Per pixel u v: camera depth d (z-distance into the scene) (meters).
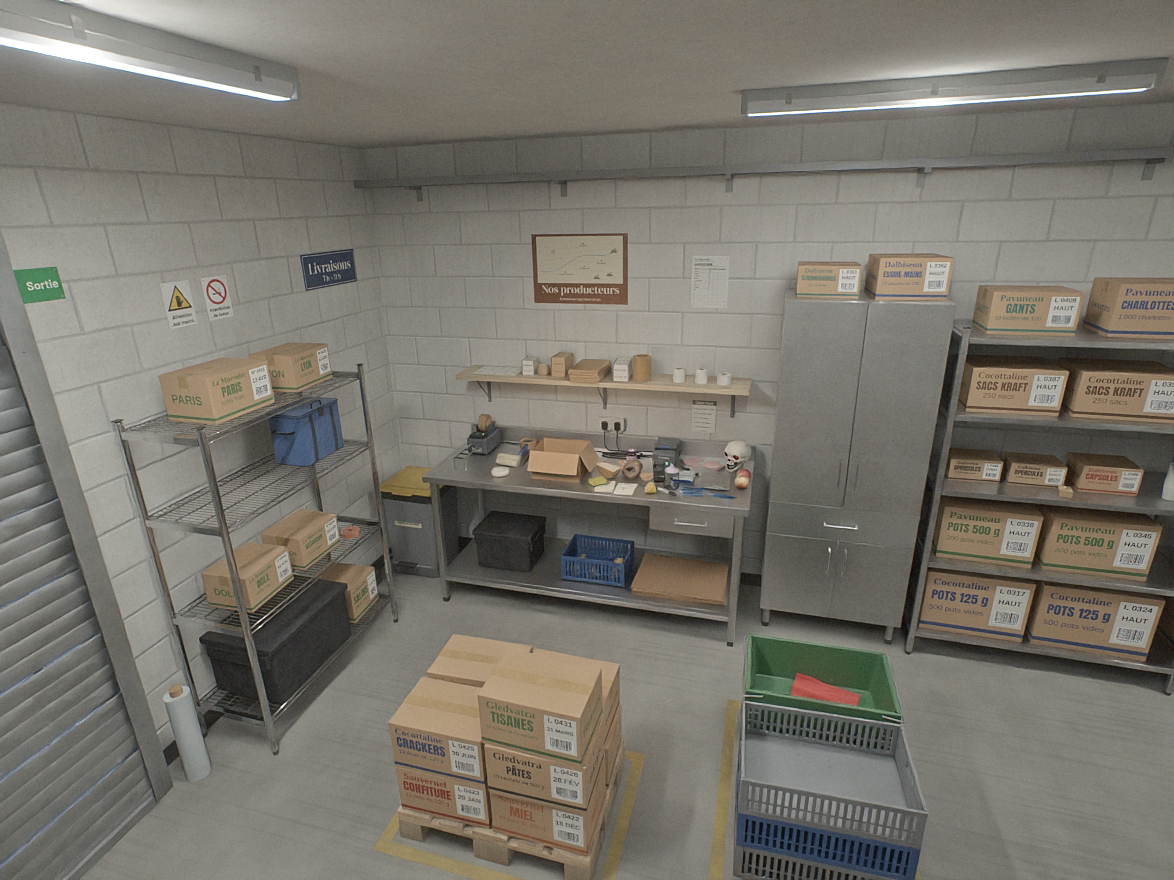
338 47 1.559
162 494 2.887
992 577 3.399
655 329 3.931
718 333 3.831
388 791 2.854
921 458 3.270
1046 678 3.418
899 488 3.352
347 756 3.043
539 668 2.400
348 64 1.741
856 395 3.260
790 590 3.722
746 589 4.270
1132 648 3.295
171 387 2.685
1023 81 2.066
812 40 1.607
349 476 4.206
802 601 3.723
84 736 2.524
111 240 2.578
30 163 2.286
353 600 3.654
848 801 2.203
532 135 3.614
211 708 3.087
